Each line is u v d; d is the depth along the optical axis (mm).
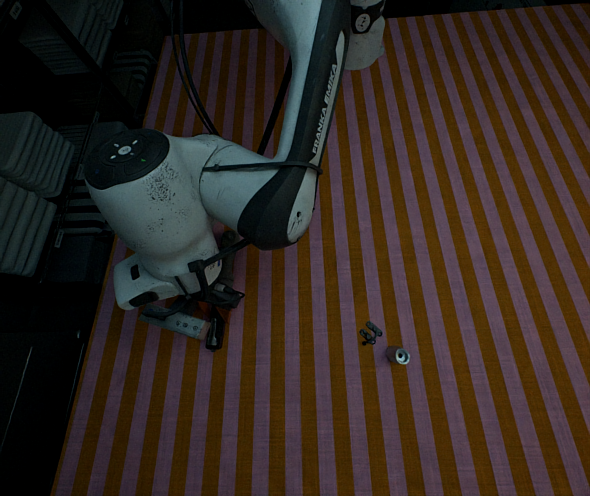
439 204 549
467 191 556
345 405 429
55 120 1606
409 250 517
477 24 743
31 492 813
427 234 527
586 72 656
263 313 489
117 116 1653
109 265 542
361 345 460
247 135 645
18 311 1374
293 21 200
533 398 418
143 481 408
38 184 1015
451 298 480
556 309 463
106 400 452
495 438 402
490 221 529
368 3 572
